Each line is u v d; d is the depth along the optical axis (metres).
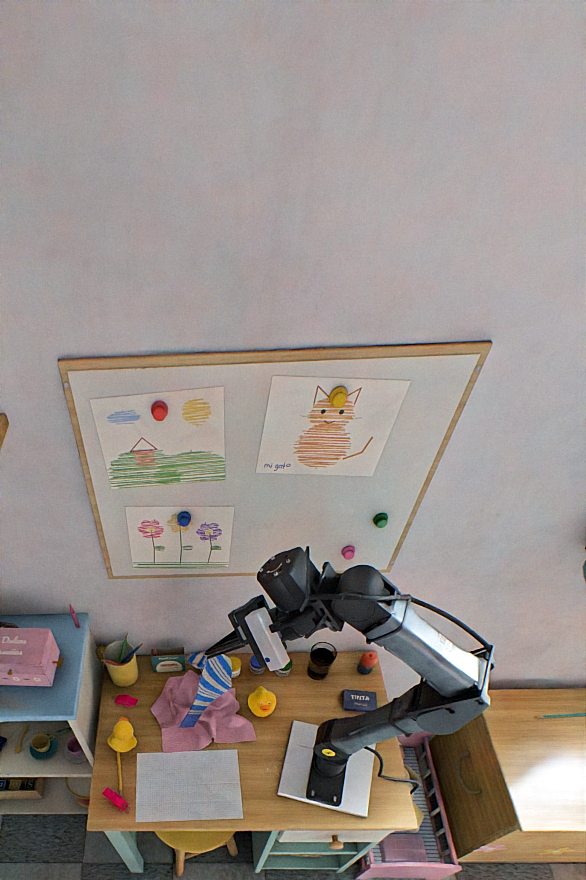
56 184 0.534
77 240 0.574
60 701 1.024
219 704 1.167
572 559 0.999
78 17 0.441
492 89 0.476
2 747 1.355
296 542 0.949
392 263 0.591
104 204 0.547
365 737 0.894
